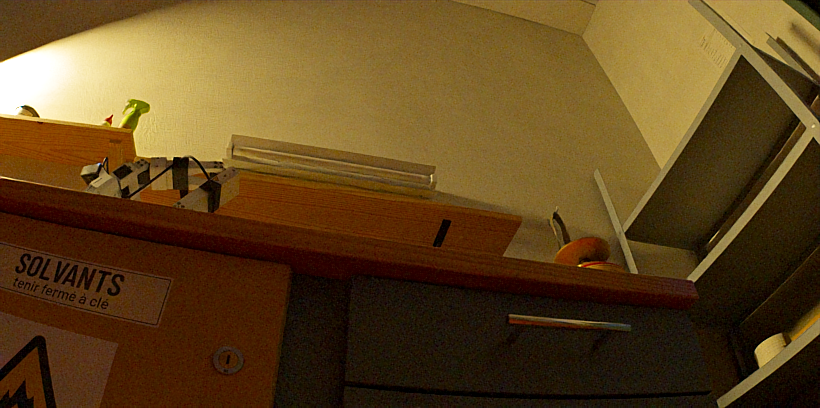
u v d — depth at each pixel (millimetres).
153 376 396
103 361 390
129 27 1895
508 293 555
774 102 1173
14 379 346
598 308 567
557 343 519
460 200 1556
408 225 1254
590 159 1900
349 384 448
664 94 2013
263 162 1440
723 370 1288
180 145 1457
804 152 869
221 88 1702
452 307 525
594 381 493
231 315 460
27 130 1192
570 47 2699
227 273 492
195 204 749
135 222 484
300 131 1622
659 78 2058
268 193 1175
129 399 375
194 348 426
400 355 472
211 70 1770
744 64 1096
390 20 2377
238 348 438
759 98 1169
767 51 1367
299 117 1673
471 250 1323
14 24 1779
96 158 1280
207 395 399
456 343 495
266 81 1786
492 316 528
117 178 721
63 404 350
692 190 1440
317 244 519
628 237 1578
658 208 1500
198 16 2055
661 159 2002
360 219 1239
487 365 484
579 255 745
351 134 1667
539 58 2464
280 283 499
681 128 1875
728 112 1214
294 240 516
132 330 420
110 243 479
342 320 511
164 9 2056
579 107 2188
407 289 529
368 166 1477
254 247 509
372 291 518
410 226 1256
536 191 1674
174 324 437
